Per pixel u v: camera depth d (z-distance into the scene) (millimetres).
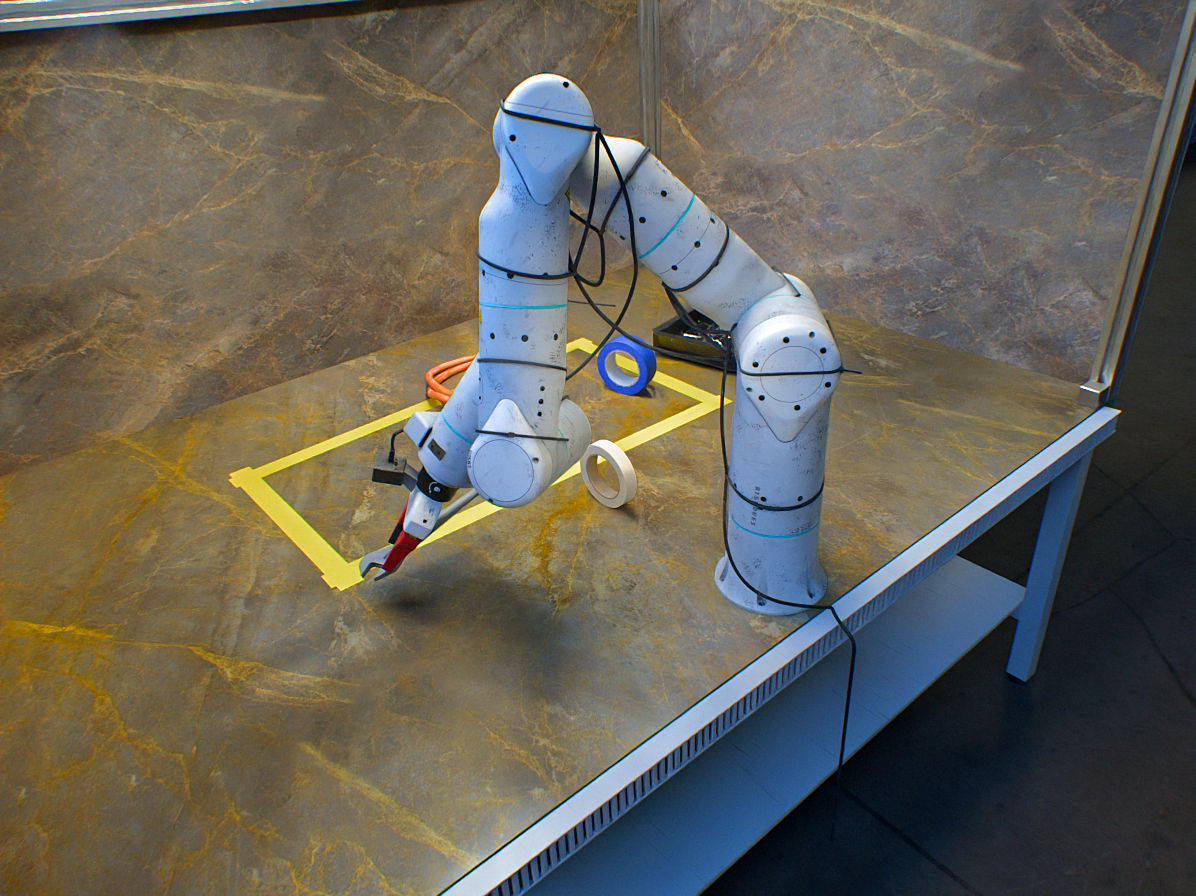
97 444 1766
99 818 996
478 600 1283
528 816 964
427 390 1849
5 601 1347
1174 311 3852
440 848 936
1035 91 1622
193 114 1669
